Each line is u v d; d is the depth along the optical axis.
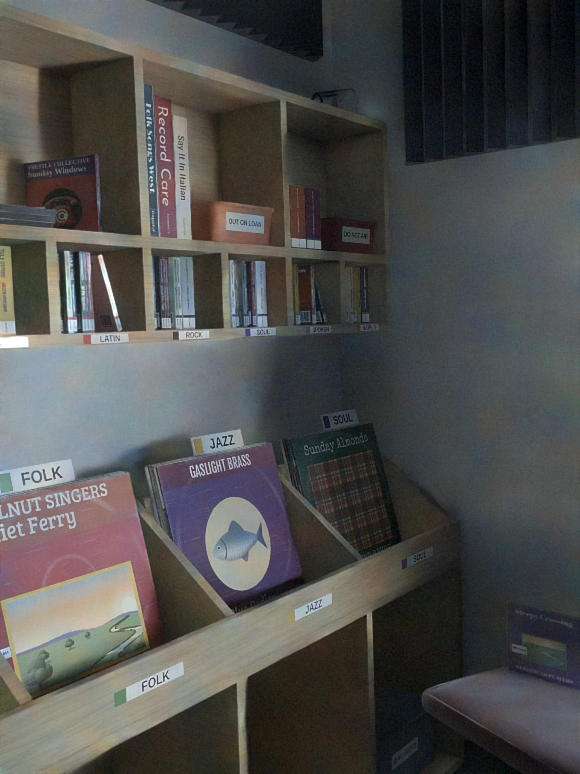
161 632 1.404
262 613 1.396
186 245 1.477
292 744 1.790
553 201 1.786
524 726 1.334
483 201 1.881
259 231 1.649
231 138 1.753
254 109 1.710
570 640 1.458
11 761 1.028
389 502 2.000
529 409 1.856
